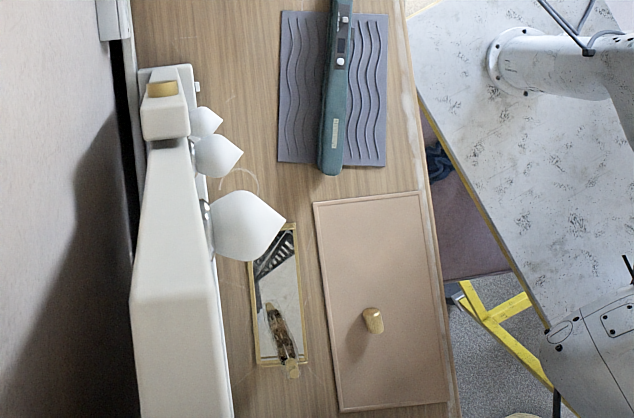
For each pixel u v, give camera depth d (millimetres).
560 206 993
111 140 759
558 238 990
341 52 859
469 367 1603
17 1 353
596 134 998
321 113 878
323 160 852
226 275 885
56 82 443
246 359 878
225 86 900
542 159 998
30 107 354
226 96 899
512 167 998
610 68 739
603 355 470
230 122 897
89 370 439
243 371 877
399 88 896
